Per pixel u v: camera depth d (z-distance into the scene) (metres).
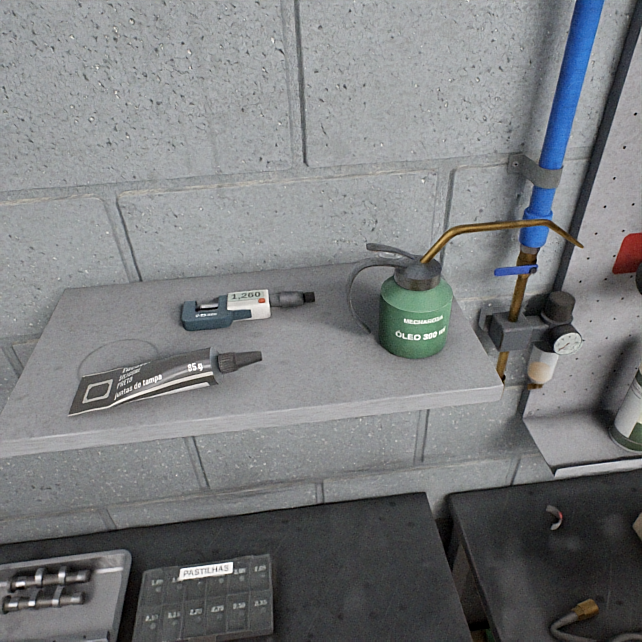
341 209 0.626
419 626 0.822
